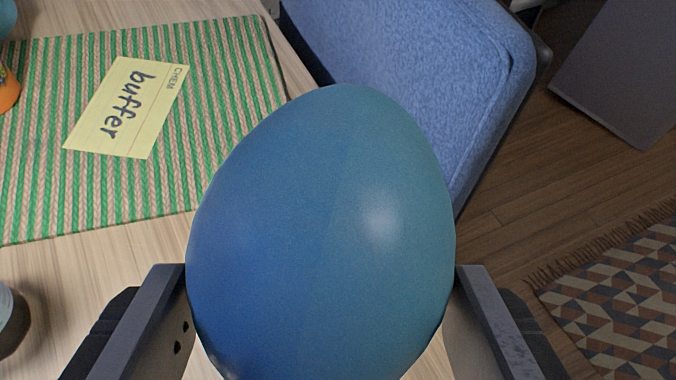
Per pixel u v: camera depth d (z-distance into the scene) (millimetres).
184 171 432
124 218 401
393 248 87
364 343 85
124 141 447
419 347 95
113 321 95
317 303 82
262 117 475
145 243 395
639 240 1307
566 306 1182
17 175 419
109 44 523
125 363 79
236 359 88
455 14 357
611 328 1157
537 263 1255
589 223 1337
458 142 391
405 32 402
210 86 495
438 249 94
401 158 96
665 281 1238
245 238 86
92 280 374
